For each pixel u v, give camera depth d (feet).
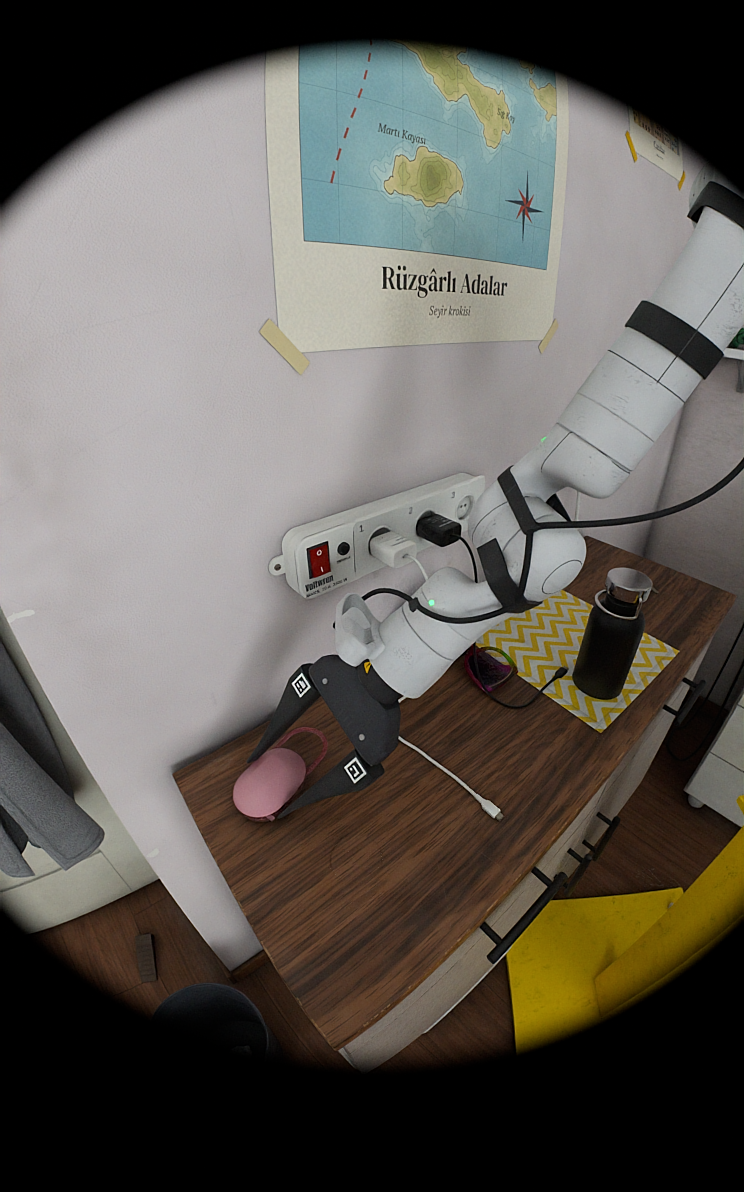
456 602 1.217
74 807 2.156
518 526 1.152
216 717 1.852
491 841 1.498
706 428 4.063
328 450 1.713
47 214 0.902
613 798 2.635
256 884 1.377
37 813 1.945
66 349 1.061
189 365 1.280
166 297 1.166
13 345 0.979
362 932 1.253
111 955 2.872
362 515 1.828
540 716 1.981
